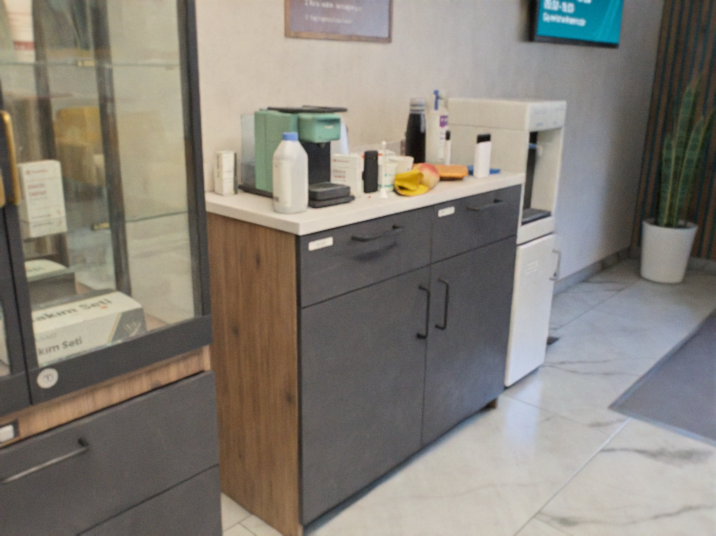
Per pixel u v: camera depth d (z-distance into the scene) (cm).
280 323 161.5
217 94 179.8
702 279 410.4
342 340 169.2
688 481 207.1
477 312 219.3
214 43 175.7
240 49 182.3
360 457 186.2
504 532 183.0
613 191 412.8
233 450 188.4
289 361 162.2
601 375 278.6
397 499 196.3
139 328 144.3
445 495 198.6
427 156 233.3
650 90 424.9
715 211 416.0
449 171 202.5
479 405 234.6
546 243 259.4
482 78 275.5
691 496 199.7
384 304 179.5
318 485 174.4
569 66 332.5
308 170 169.0
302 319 156.3
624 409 250.0
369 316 175.6
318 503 176.0
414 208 181.6
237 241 166.4
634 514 191.2
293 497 173.1
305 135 161.2
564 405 253.1
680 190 390.0
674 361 292.2
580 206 379.1
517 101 235.3
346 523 185.6
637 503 196.2
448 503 194.9
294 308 156.6
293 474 170.9
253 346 171.1
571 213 371.7
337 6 205.4
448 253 198.3
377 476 194.8
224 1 175.3
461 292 208.8
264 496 182.4
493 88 283.5
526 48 297.2
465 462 215.4
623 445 226.6
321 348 163.7
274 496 179.1
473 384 227.8
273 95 194.4
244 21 181.3
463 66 263.5
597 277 410.6
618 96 387.5
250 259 164.3
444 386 213.2
